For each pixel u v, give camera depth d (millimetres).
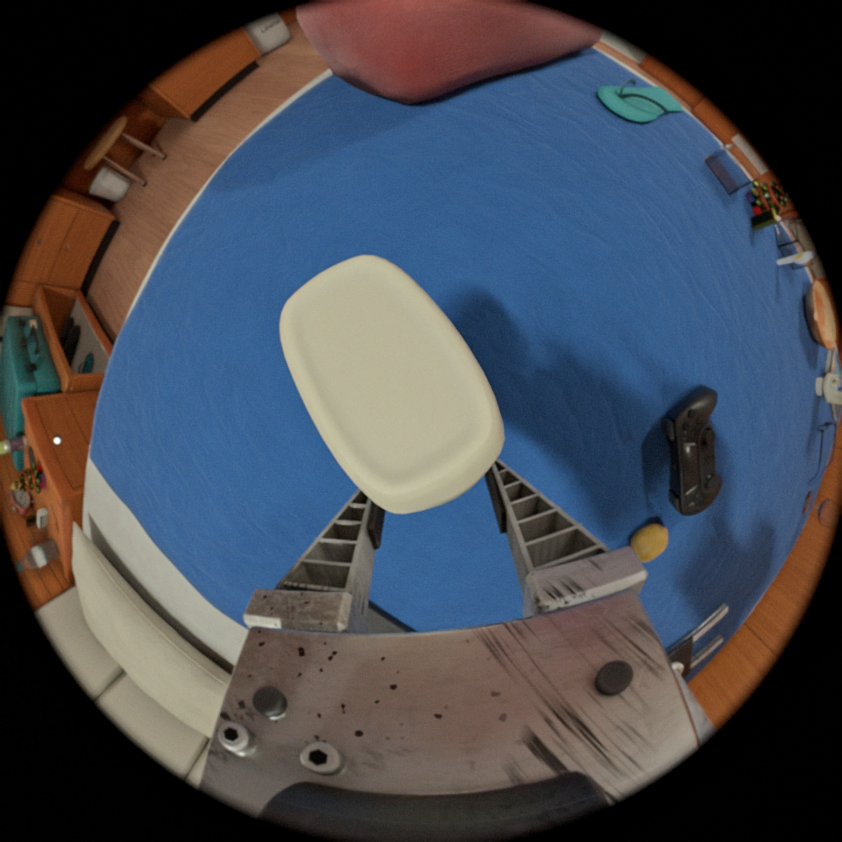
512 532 85
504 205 314
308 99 300
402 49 176
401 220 324
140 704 334
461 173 312
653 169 284
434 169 313
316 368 77
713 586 354
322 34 165
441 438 71
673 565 353
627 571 57
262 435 362
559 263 319
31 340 490
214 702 332
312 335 79
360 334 78
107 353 872
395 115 302
